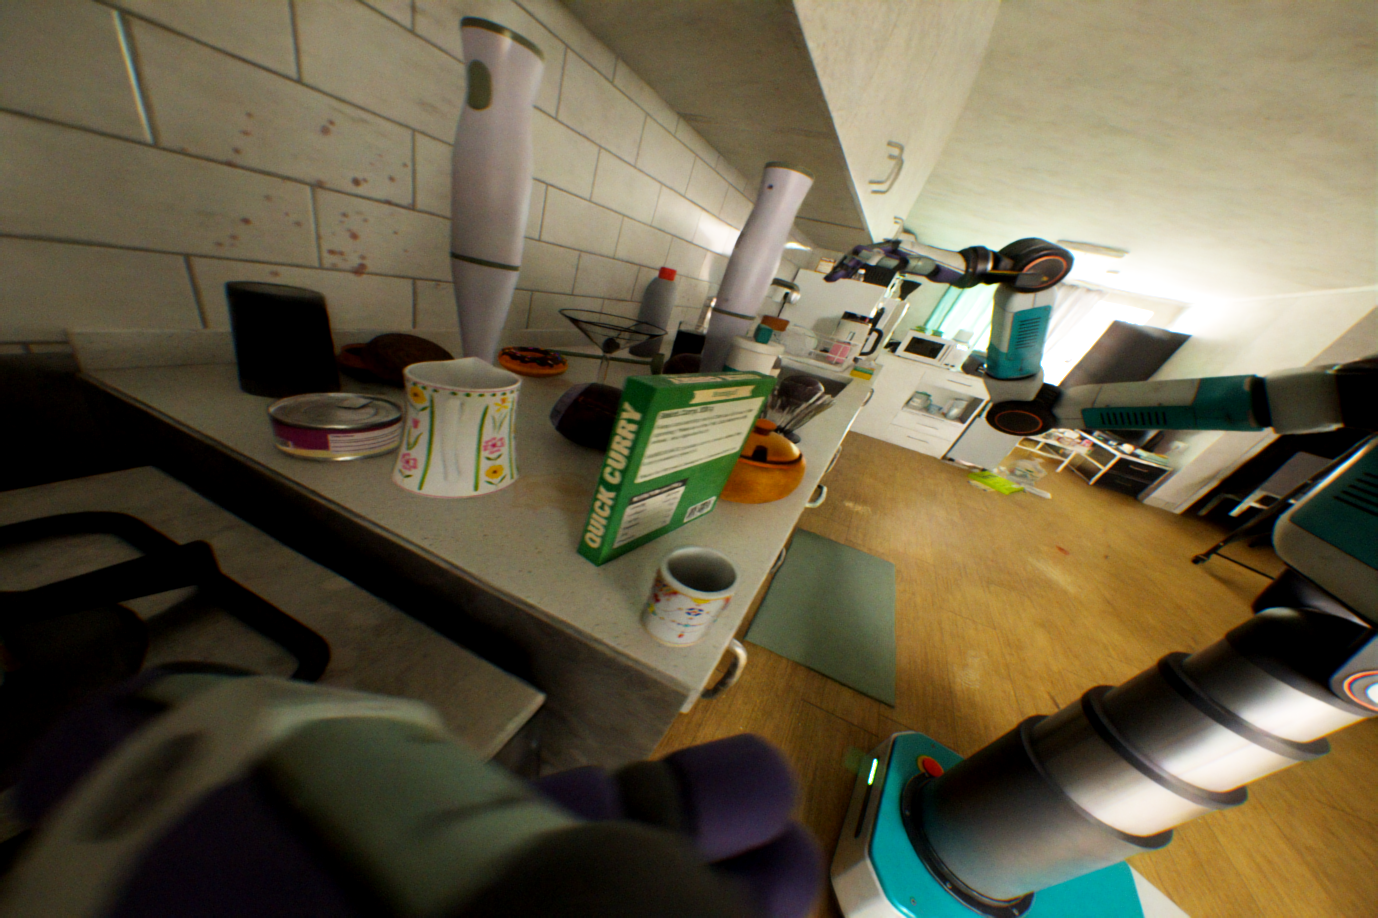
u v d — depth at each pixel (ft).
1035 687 4.174
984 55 5.026
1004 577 6.092
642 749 0.801
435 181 1.679
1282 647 1.304
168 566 0.695
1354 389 1.495
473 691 0.701
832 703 3.471
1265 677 1.324
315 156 1.352
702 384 0.780
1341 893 2.976
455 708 0.671
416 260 1.774
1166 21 3.966
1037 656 4.621
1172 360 14.336
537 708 0.712
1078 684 4.355
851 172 2.803
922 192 10.409
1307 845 3.259
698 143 2.927
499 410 0.974
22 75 0.905
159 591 0.702
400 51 1.391
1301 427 1.610
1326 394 1.558
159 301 1.236
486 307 1.230
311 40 1.218
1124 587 6.675
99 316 1.159
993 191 9.215
